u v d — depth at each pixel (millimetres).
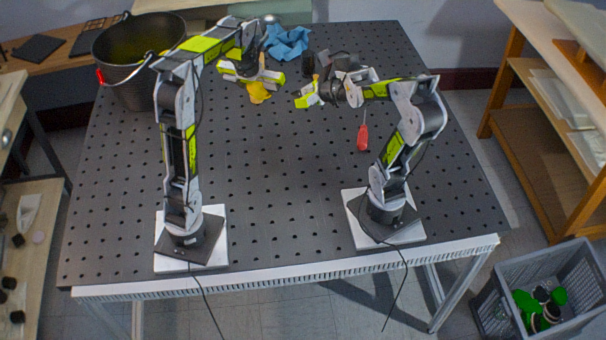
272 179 1233
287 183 1224
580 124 1731
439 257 1105
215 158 1282
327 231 1124
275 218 1149
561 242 1778
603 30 1455
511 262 1595
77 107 2435
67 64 1789
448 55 2590
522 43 1983
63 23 2010
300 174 1246
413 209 1132
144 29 1465
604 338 1671
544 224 1923
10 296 1532
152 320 1775
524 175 2076
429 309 1827
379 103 1448
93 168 1254
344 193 1183
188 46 852
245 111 1415
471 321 1783
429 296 1868
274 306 1839
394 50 1658
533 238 2055
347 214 1141
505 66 2091
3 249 1677
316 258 1074
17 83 1478
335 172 1252
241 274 1045
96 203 1169
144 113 1412
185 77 804
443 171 1274
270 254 1079
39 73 1785
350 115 1407
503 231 1125
